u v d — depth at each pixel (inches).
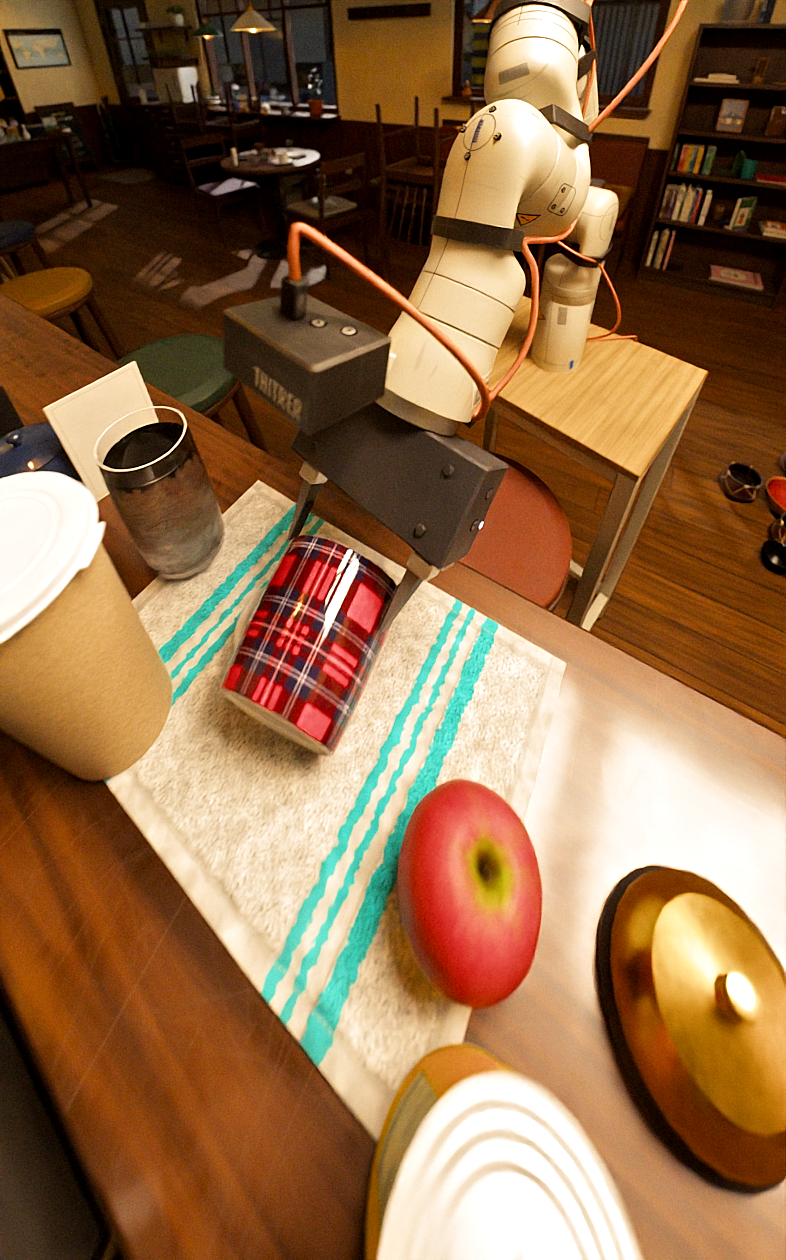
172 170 200.67
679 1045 6.35
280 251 136.16
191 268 129.13
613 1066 7.02
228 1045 7.25
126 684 9.40
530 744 10.66
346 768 10.34
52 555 7.49
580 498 62.49
